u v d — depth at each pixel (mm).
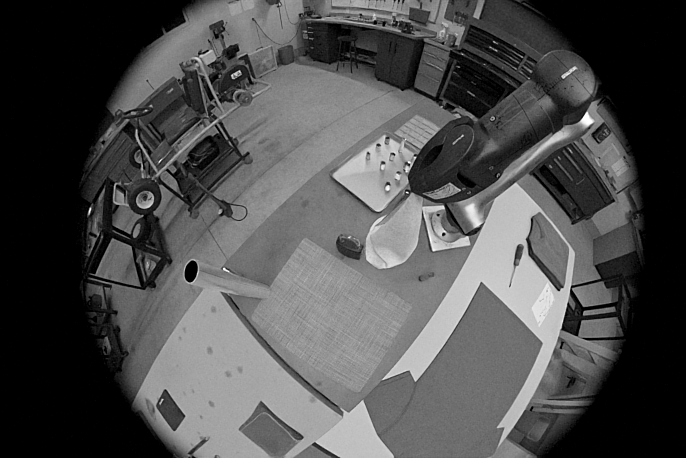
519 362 459
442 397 431
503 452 599
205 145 1375
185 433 225
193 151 1297
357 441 373
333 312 434
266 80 2412
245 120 1963
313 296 445
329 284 458
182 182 1248
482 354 481
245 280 341
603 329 1098
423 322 435
